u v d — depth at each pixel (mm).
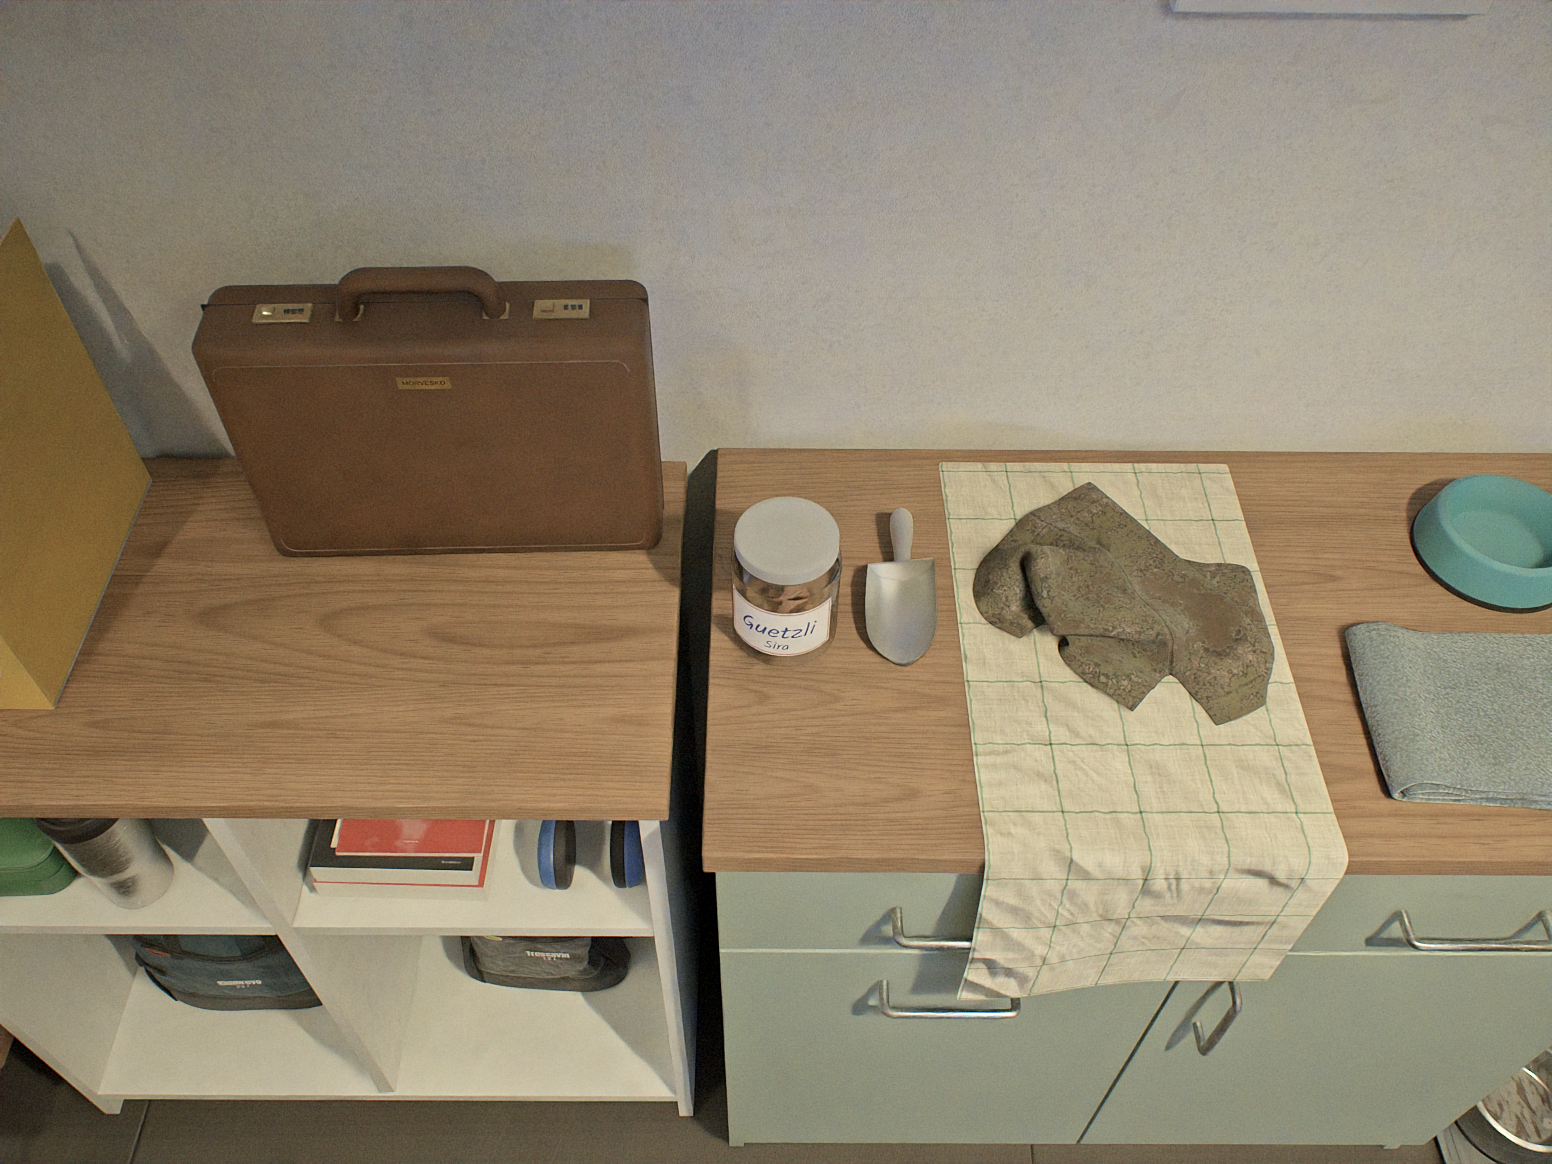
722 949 1240
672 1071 1752
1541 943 1147
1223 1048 1430
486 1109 1798
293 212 1162
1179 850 1070
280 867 1314
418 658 1214
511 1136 1775
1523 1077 1822
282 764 1141
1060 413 1348
